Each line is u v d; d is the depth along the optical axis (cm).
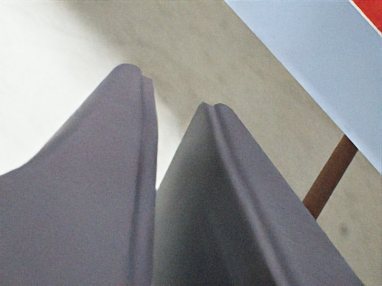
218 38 30.8
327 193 24.3
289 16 17.3
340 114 18.3
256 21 18.0
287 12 17.3
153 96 6.3
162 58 29.3
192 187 6.1
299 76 18.5
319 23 17.0
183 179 6.4
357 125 18.2
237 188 5.2
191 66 29.8
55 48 27.3
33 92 26.4
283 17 17.4
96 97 5.5
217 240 5.1
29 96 26.3
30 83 26.4
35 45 27.0
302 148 31.1
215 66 30.3
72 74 27.3
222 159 5.6
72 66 27.4
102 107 5.3
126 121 5.2
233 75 30.6
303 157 31.0
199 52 30.1
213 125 6.3
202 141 6.3
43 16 27.4
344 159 25.0
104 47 28.2
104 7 28.7
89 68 27.7
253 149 6.0
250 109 30.5
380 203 32.2
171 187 6.7
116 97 5.6
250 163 5.6
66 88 27.0
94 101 5.4
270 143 30.4
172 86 29.1
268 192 5.2
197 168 6.1
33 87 26.5
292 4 17.0
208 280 5.0
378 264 31.2
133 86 6.1
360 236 31.2
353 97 17.7
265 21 17.8
